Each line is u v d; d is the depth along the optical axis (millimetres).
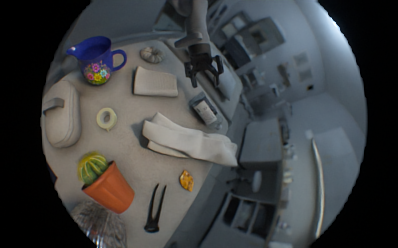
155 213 161
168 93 283
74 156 64
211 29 1669
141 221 122
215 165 1194
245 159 1399
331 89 728
